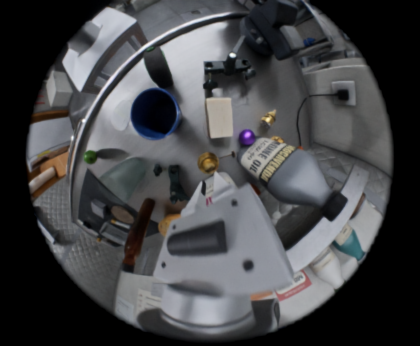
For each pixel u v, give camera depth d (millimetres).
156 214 289
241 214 56
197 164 226
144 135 110
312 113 254
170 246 56
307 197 81
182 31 98
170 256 56
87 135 133
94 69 116
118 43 112
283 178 112
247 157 204
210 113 162
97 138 148
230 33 115
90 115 113
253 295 68
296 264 66
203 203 126
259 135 246
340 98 99
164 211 289
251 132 197
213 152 237
